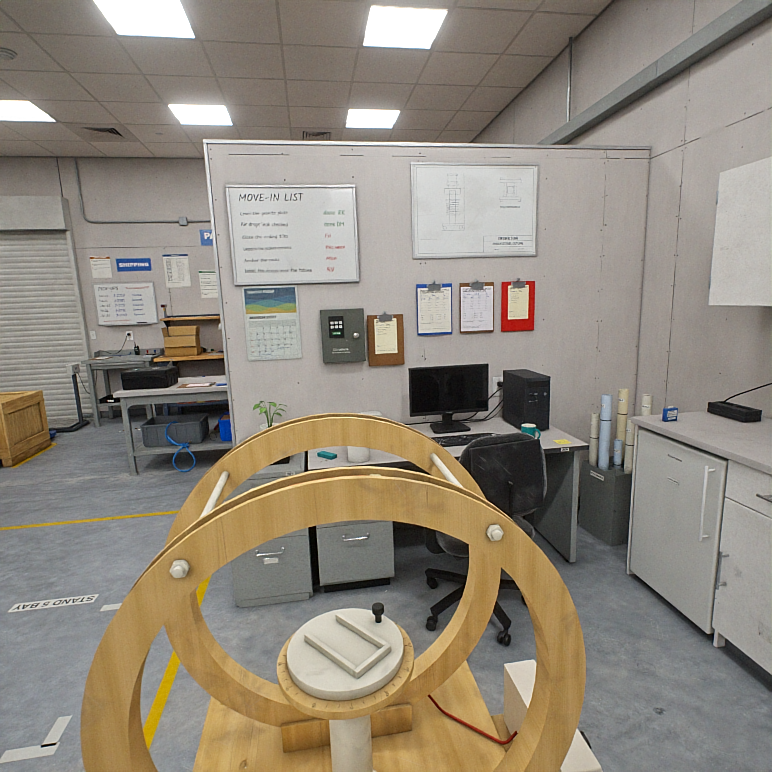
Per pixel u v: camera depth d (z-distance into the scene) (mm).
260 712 926
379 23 3533
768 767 1562
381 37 3801
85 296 6652
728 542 1970
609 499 2926
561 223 3082
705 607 2112
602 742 1669
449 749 936
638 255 3206
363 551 2512
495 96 4891
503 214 3008
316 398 3026
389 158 2844
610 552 2885
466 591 987
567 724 672
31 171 6288
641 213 3157
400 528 3271
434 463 894
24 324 6549
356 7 3325
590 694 1870
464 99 4936
